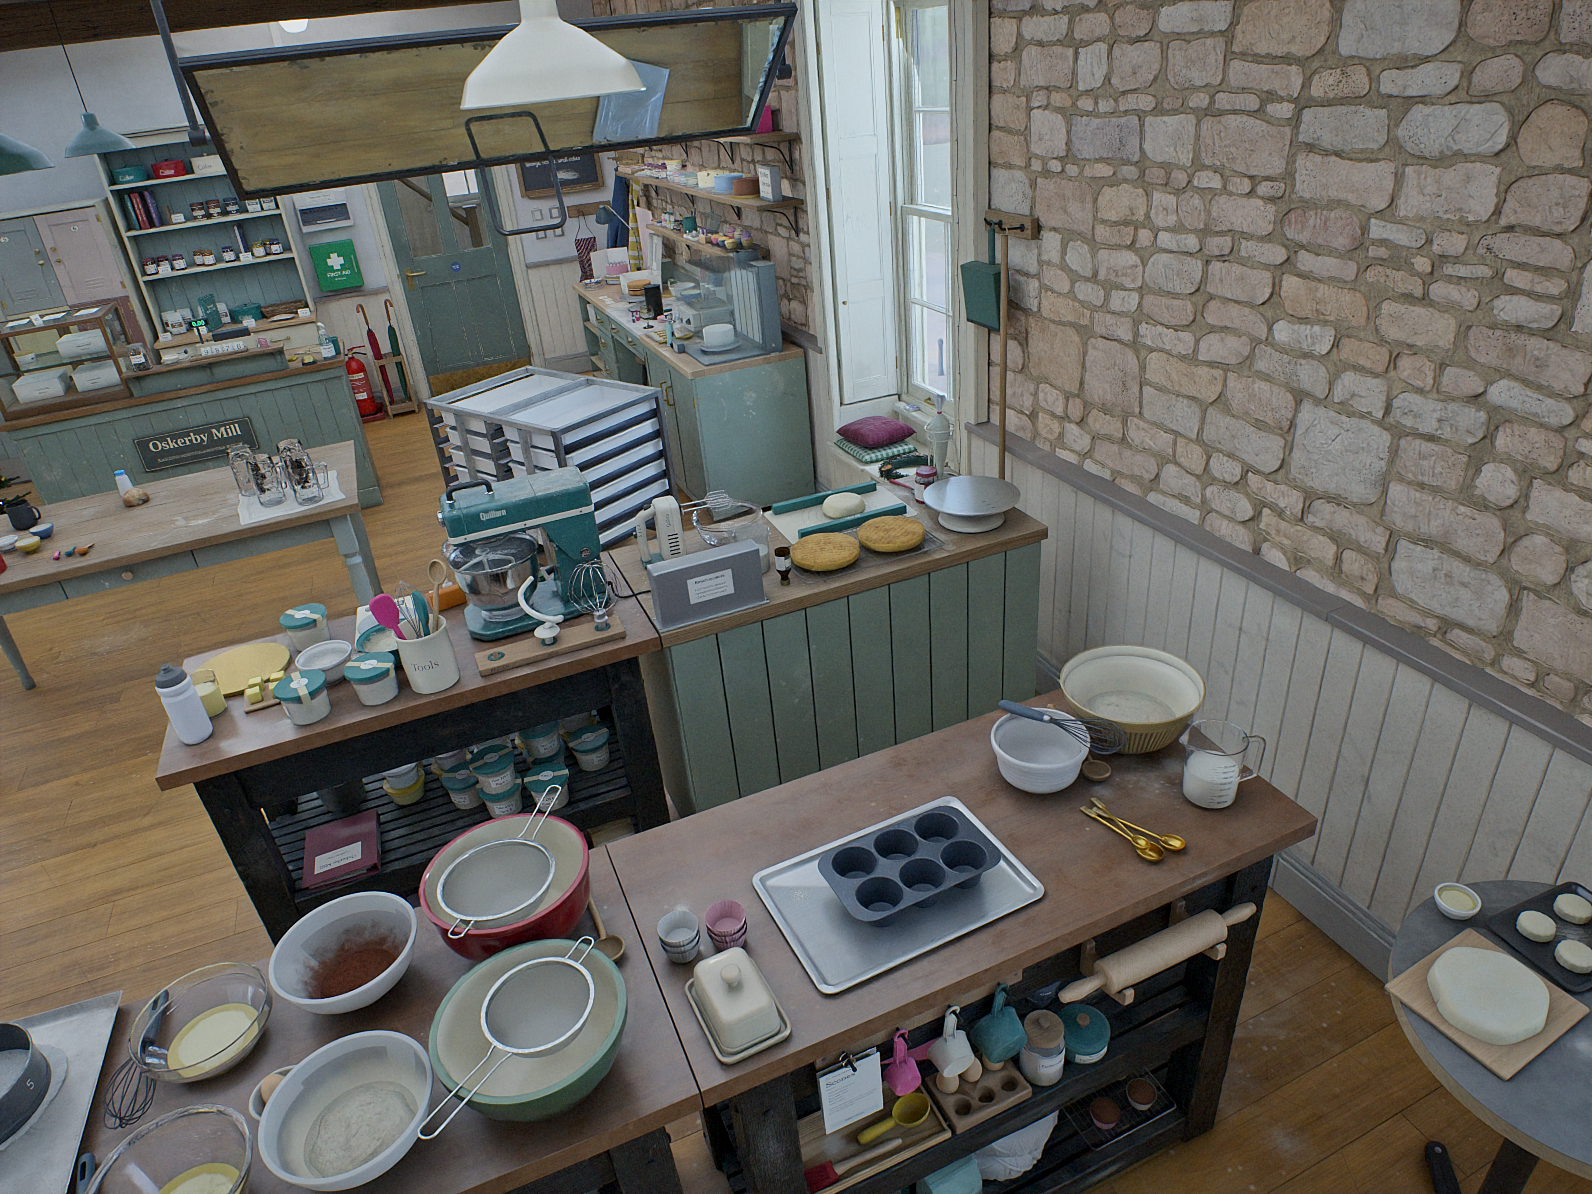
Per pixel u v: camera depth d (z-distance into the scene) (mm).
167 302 6960
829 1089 1552
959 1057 1632
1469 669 2141
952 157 3389
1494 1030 1506
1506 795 2098
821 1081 1535
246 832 2346
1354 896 2588
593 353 7444
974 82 3171
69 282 6309
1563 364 1814
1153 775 1921
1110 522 3154
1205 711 2963
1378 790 2425
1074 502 3306
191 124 2322
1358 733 2440
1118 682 2093
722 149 5632
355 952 1656
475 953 1534
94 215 6214
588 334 7369
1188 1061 2118
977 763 1997
